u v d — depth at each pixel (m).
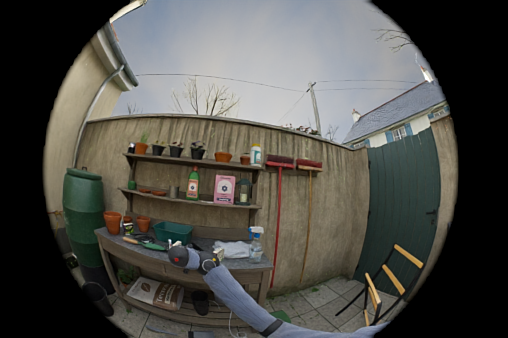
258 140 1.218
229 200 0.923
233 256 0.655
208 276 0.295
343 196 1.367
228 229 0.966
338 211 1.320
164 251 0.551
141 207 0.889
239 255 0.671
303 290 1.060
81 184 0.381
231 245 0.807
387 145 0.940
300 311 0.695
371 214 1.084
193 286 0.860
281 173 1.219
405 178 0.683
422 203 0.409
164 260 0.463
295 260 1.121
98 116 0.935
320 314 0.572
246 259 0.652
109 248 0.375
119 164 0.875
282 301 0.906
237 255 0.667
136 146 0.792
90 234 0.369
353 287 0.810
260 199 1.140
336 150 1.438
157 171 0.977
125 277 0.521
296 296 0.965
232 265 0.569
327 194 1.310
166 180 0.986
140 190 0.757
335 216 1.300
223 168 1.048
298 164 1.189
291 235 1.152
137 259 0.432
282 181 1.210
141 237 0.597
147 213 0.897
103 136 0.831
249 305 0.268
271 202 1.158
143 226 0.692
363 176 1.322
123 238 0.457
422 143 0.440
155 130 1.015
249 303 0.275
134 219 0.786
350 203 1.387
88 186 0.455
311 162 1.224
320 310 0.632
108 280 0.336
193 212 1.001
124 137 0.918
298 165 1.190
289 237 1.145
